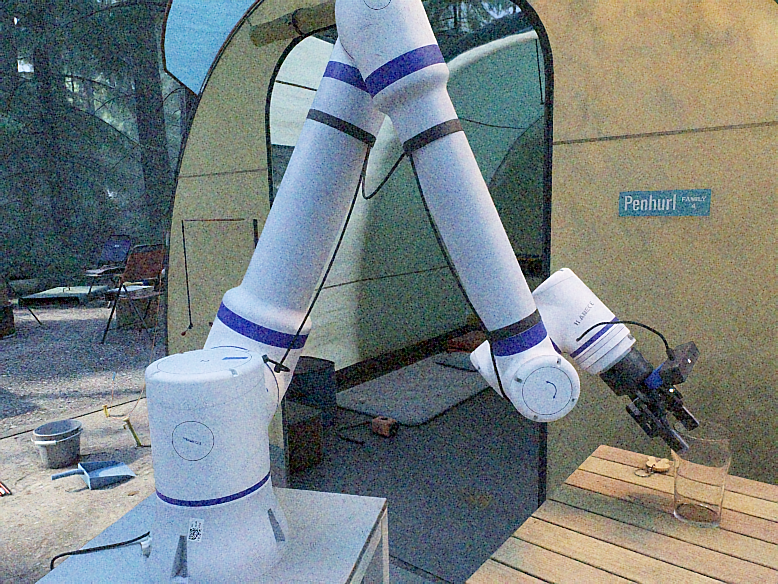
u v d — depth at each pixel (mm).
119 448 2955
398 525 2170
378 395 3598
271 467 2452
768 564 799
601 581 772
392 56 734
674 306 1360
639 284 1401
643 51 1326
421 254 4363
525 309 808
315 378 3057
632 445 1471
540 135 4492
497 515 2222
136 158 15953
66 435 2727
